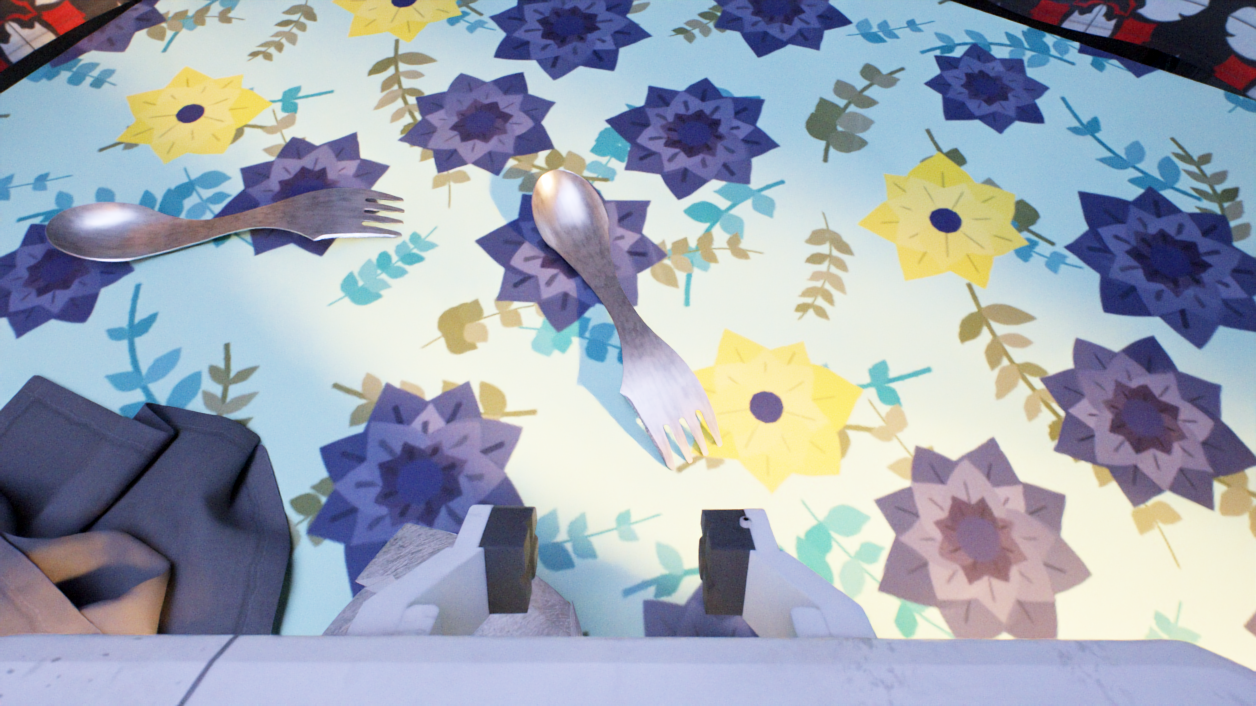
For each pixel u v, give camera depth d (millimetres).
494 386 280
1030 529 253
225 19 396
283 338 290
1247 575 246
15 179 333
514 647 88
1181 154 349
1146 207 331
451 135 351
